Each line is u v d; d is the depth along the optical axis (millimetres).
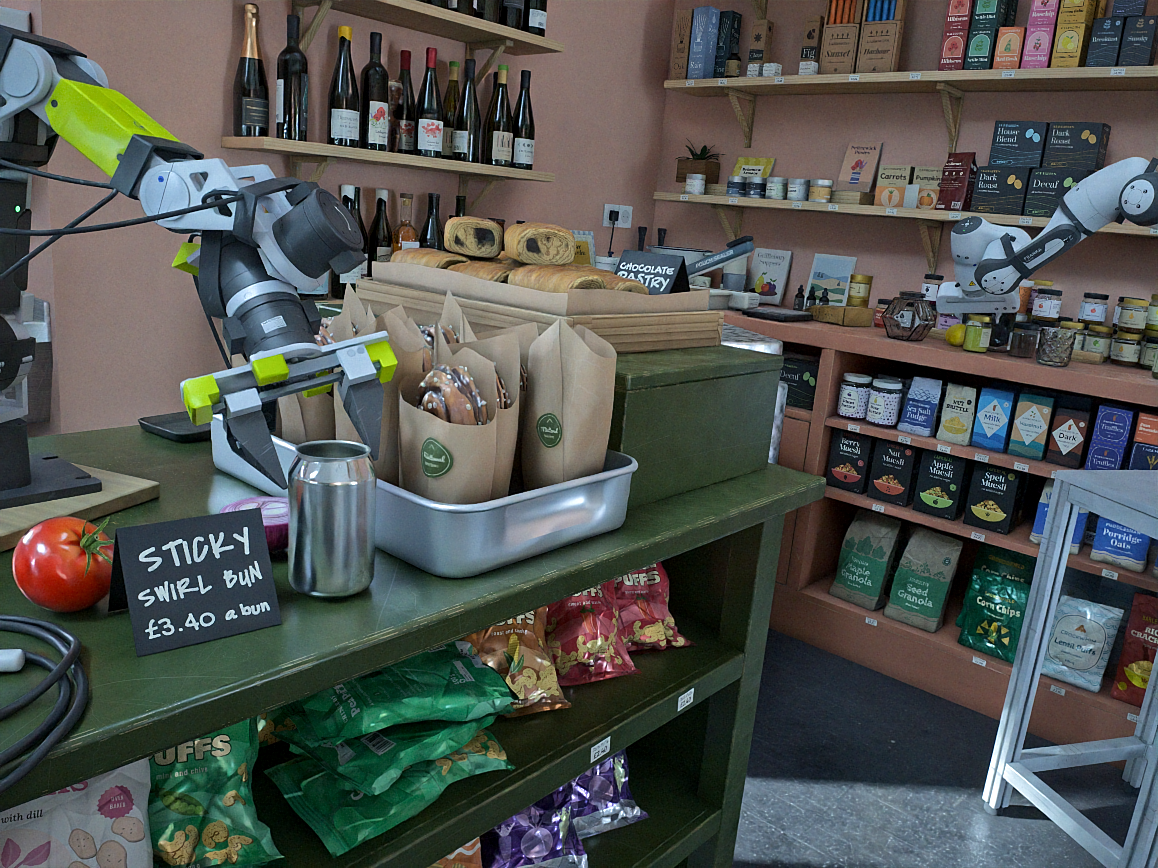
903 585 2534
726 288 3092
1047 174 2457
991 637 2370
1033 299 2534
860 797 1976
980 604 2397
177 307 2251
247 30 2167
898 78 2675
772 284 3244
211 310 708
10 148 697
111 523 792
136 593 580
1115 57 2306
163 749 524
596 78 3191
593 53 3152
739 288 3083
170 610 591
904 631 2494
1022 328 2281
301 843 749
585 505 850
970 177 2617
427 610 678
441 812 804
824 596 2682
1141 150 2462
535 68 2966
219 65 2191
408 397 789
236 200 646
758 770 2048
